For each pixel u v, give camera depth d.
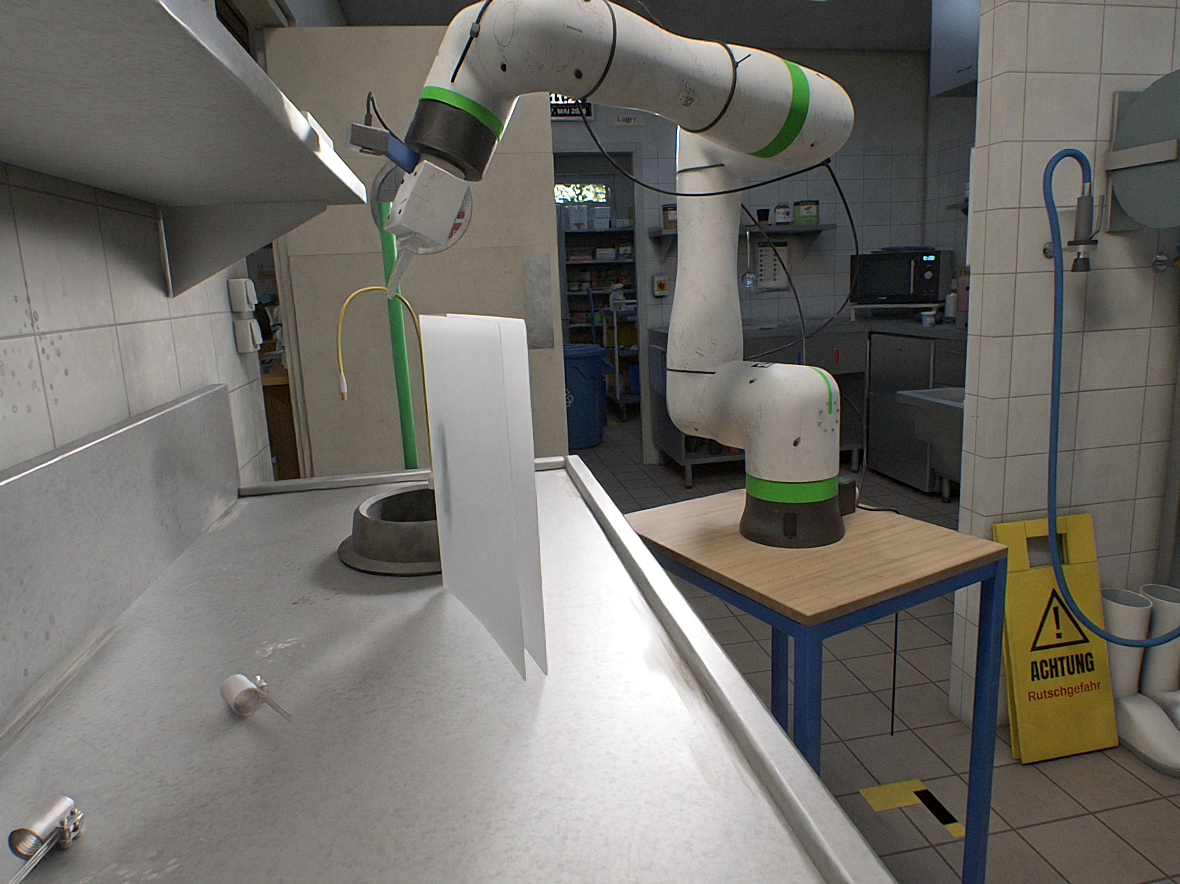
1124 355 1.907
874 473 4.630
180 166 0.824
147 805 0.532
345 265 2.520
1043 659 1.899
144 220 1.096
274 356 4.387
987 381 1.867
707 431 1.210
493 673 0.697
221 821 0.513
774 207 4.950
